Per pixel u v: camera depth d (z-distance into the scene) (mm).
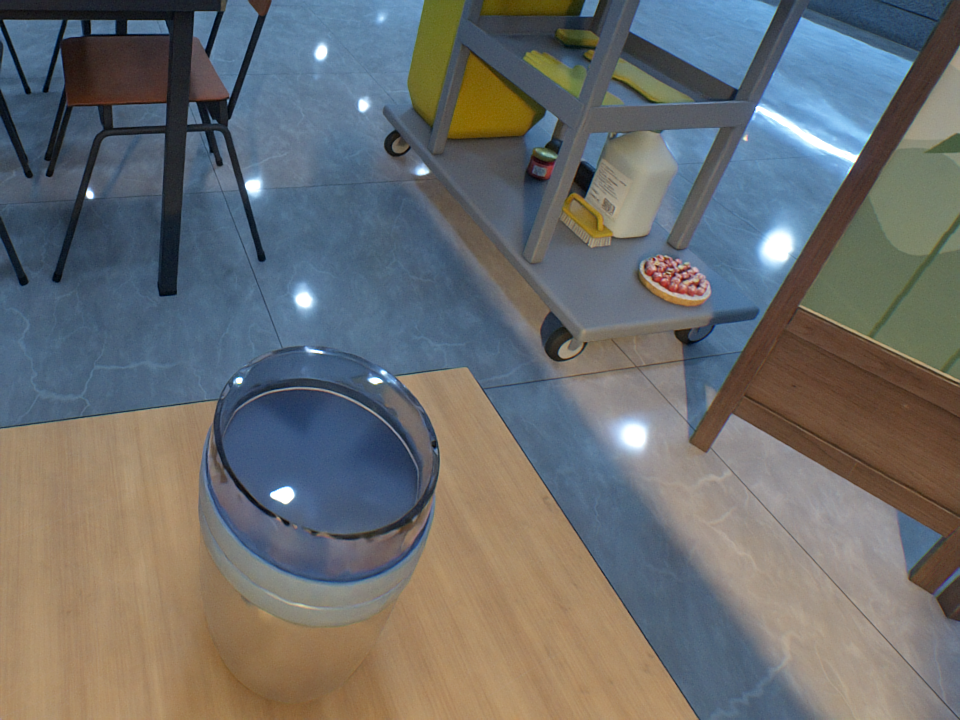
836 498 1388
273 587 288
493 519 465
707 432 1437
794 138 2813
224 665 378
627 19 1394
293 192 2148
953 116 1055
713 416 1419
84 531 433
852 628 1172
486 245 2005
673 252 1778
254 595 297
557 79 1703
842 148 2773
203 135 2398
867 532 1329
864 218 1165
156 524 441
